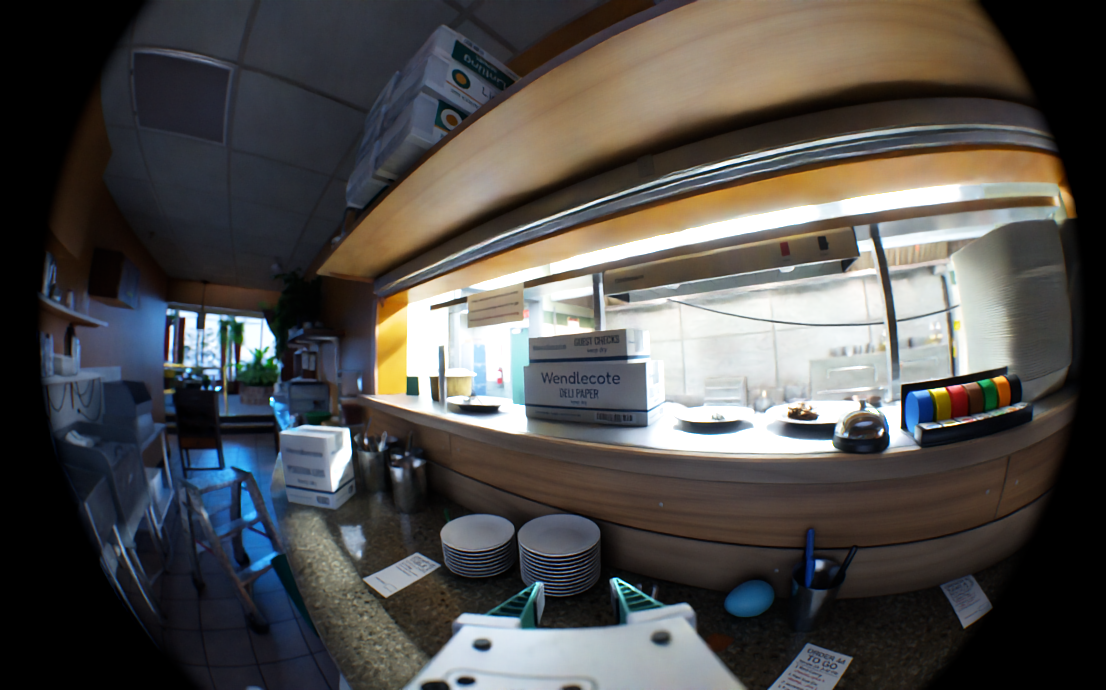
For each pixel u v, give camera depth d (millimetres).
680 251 663
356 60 725
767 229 550
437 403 996
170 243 1455
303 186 1376
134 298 956
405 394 1240
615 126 422
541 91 350
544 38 776
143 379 1417
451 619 337
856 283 2258
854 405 417
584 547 434
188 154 763
